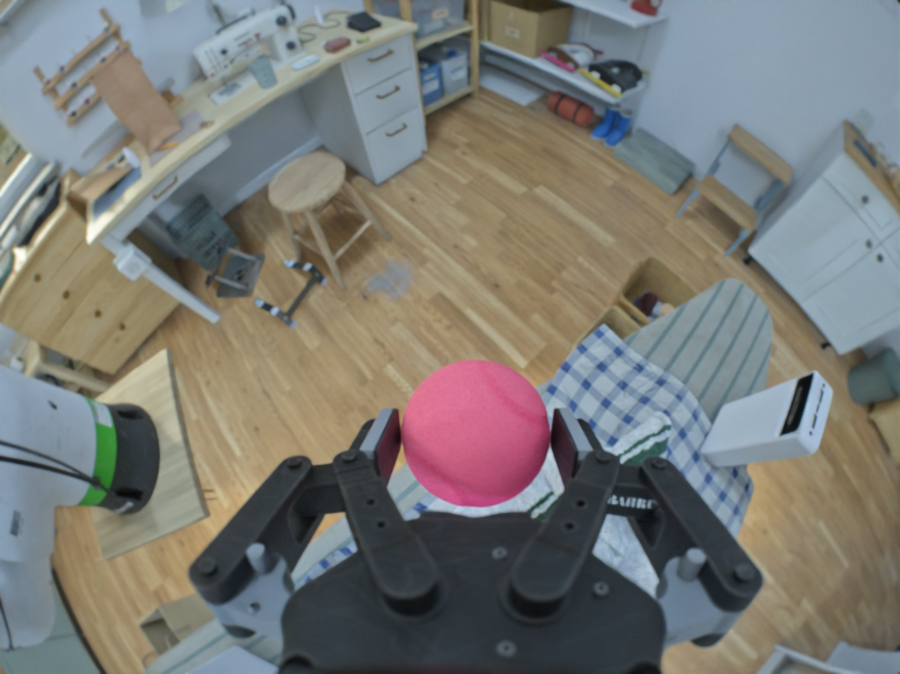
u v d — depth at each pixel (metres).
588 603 0.056
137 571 1.007
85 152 0.801
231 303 1.460
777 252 1.134
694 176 1.582
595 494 0.081
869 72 0.409
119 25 0.614
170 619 0.642
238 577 0.063
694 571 0.059
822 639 0.627
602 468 0.099
